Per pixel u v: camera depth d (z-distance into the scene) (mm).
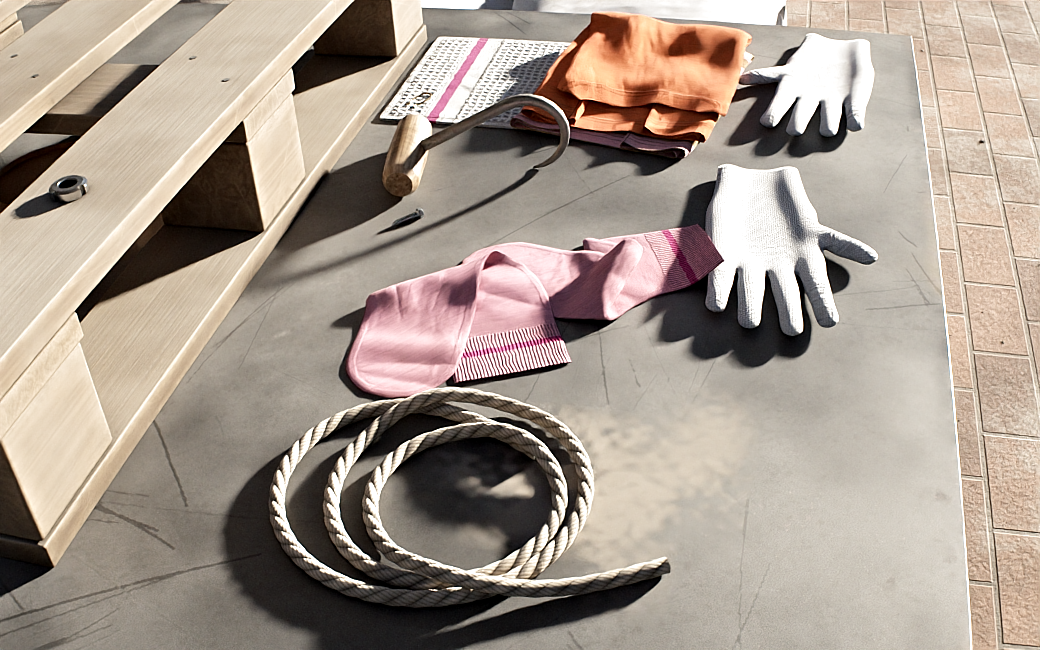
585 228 968
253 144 907
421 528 705
